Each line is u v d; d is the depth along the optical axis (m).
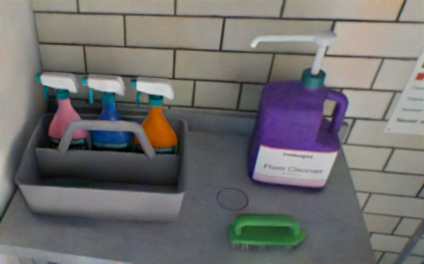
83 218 1.010
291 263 0.883
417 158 1.161
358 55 1.009
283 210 0.990
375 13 0.940
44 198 0.972
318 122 0.900
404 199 1.263
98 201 0.952
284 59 1.054
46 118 1.140
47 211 1.009
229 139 1.194
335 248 0.904
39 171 1.101
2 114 0.995
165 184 1.065
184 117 1.203
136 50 1.122
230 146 1.171
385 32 0.962
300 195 1.022
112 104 0.995
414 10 0.919
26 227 1.000
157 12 1.042
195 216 0.993
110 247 0.942
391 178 1.223
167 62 1.127
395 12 0.930
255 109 1.166
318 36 0.833
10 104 1.032
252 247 0.903
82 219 1.008
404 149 1.151
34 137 1.070
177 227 0.972
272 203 1.008
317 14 0.967
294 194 1.025
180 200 0.924
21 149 1.125
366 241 0.912
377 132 1.134
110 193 0.925
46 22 1.123
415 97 1.045
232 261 0.896
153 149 1.034
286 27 1.001
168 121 1.097
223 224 0.971
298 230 0.881
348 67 1.033
